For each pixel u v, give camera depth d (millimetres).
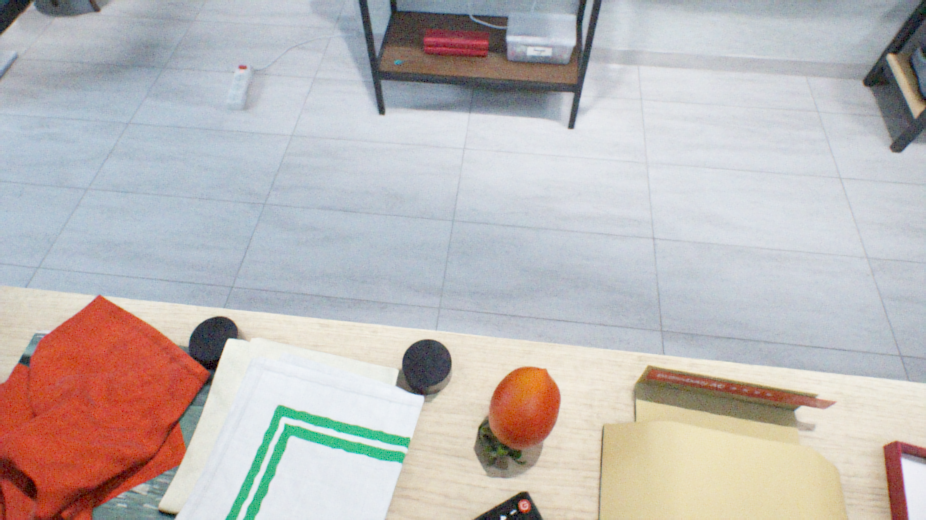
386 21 2083
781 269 1599
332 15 2316
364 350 520
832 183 1769
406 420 473
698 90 2019
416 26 1963
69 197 1801
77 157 1898
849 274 1585
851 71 2008
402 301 1565
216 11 2349
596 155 1854
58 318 545
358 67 2128
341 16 2311
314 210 1750
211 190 1804
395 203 1759
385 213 1738
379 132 1933
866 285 1565
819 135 1885
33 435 423
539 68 1825
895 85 1846
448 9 2010
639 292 1566
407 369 485
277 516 433
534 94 2024
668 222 1697
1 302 556
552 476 456
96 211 1766
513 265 1623
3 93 2089
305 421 475
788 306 1533
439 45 1842
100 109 2028
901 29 1842
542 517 424
